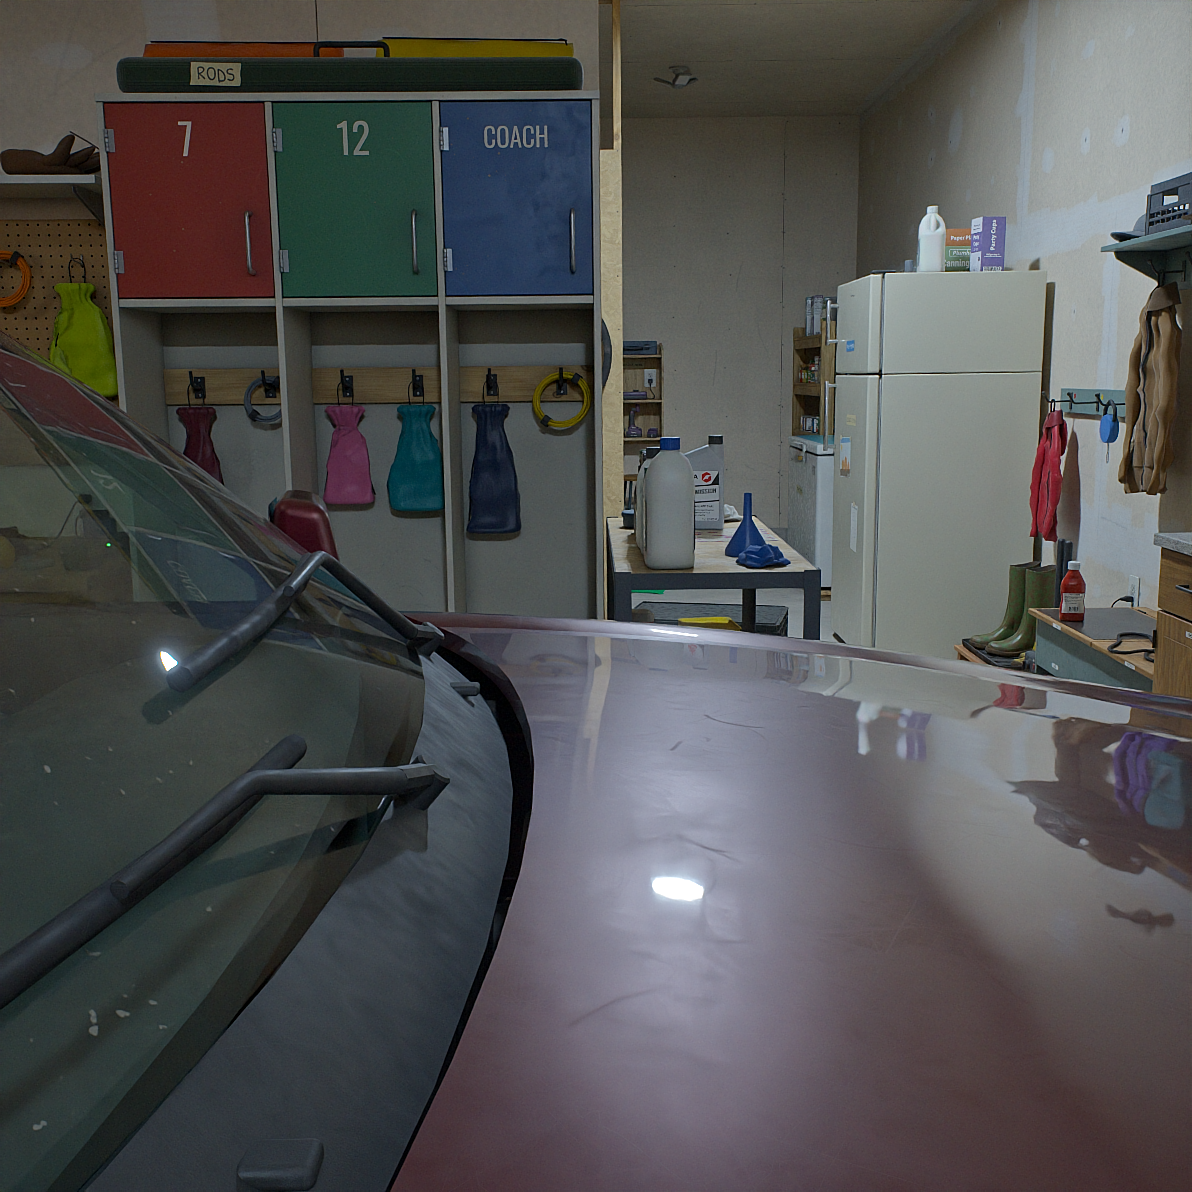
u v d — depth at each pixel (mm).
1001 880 765
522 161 3014
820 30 7292
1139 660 3953
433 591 3491
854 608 6114
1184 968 673
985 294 5714
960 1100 530
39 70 3277
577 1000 591
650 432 9847
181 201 3025
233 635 785
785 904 703
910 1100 527
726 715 1109
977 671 1611
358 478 3372
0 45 3267
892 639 5969
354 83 3000
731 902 702
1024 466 5840
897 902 718
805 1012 590
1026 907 728
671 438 2932
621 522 3918
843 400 6318
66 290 3283
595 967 622
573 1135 493
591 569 3484
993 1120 517
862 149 9637
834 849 790
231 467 3433
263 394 3385
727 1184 467
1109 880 786
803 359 9923
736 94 8925
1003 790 952
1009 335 5744
